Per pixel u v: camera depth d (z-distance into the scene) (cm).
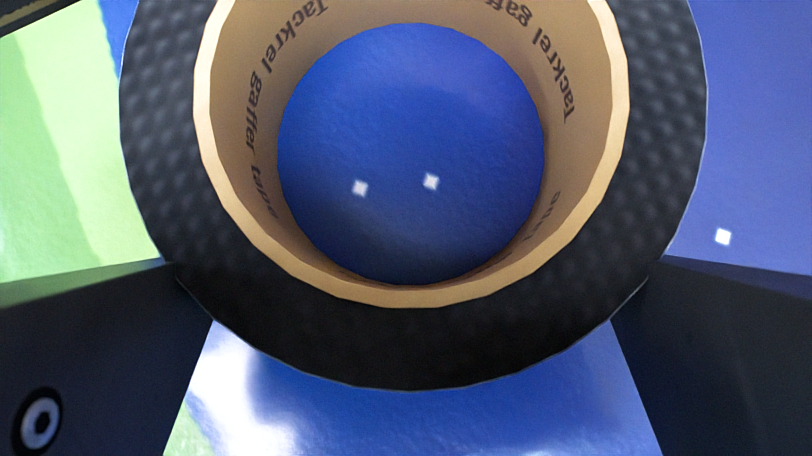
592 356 13.5
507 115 14.2
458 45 14.4
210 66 9.5
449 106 14.3
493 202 14.0
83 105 14.5
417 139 14.2
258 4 10.4
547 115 13.4
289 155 14.2
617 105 9.3
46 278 7.3
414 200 14.0
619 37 9.4
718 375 7.0
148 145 9.4
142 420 8.0
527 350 8.9
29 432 5.6
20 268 14.1
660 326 8.6
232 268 9.2
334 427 13.5
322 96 14.4
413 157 14.1
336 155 14.2
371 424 13.5
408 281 13.8
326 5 12.4
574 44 10.6
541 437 13.4
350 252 13.9
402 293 9.0
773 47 14.2
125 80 9.5
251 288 9.1
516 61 13.8
